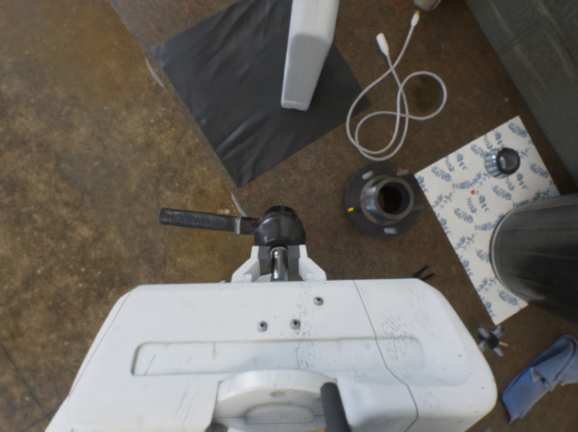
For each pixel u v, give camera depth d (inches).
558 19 17.01
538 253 16.00
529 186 20.87
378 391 3.47
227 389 3.70
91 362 4.29
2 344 50.05
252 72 19.38
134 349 4.48
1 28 51.28
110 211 52.16
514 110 21.04
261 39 19.49
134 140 52.83
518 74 20.59
